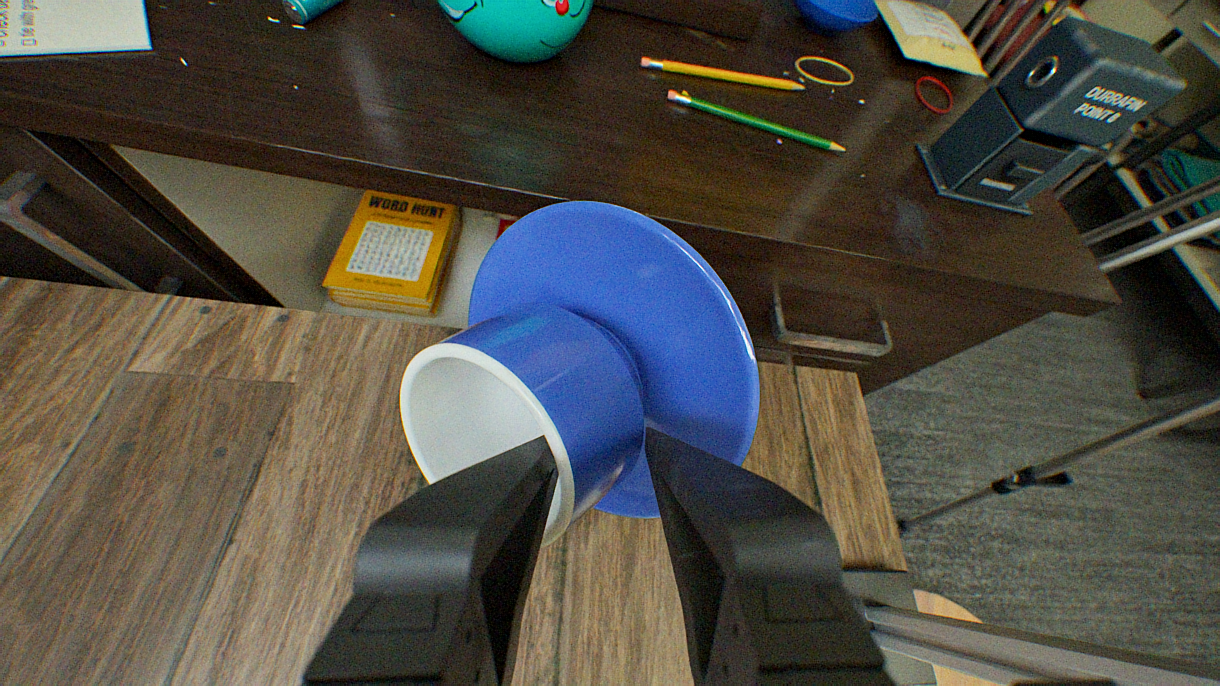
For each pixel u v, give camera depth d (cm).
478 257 64.5
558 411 11.1
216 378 22.9
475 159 26.5
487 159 26.7
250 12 28.2
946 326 42.7
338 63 27.8
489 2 25.5
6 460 19.5
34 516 18.8
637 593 22.5
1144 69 27.0
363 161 24.6
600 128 30.5
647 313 16.4
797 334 39.3
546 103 30.5
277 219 45.6
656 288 15.7
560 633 21.0
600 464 12.3
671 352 16.5
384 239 56.3
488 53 30.3
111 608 18.0
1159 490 132.5
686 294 15.0
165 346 23.1
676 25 39.6
